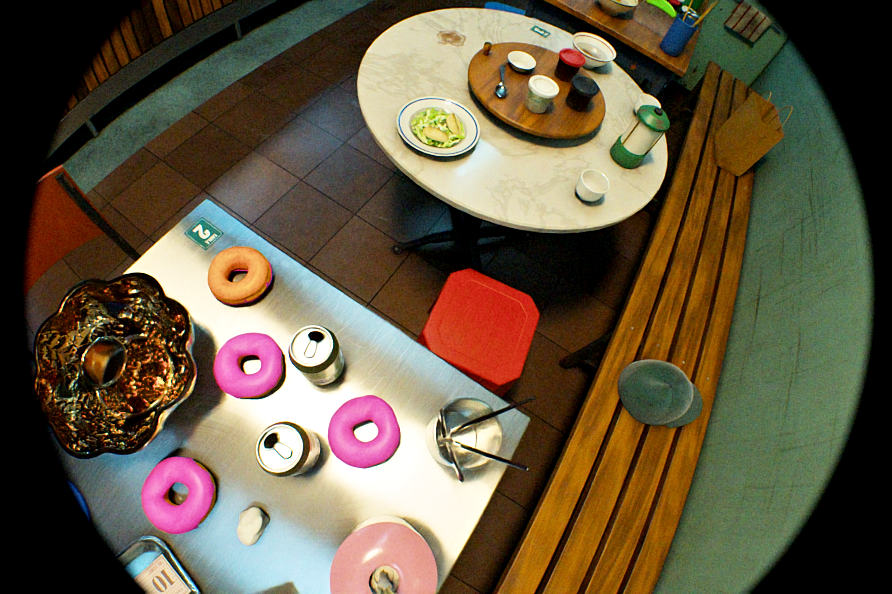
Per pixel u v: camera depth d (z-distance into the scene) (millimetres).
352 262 1489
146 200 1444
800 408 711
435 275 1529
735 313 1147
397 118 801
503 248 1643
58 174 557
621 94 1034
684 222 1287
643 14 1249
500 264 1605
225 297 565
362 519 500
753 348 975
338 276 1454
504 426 588
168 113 1653
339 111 1824
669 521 846
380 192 1656
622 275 1695
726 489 781
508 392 1377
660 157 942
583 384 1440
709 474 862
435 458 528
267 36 2000
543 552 778
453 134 817
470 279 1033
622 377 971
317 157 1679
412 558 392
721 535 710
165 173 1513
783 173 1278
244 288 571
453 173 790
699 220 1303
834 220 882
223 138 1640
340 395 566
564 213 796
